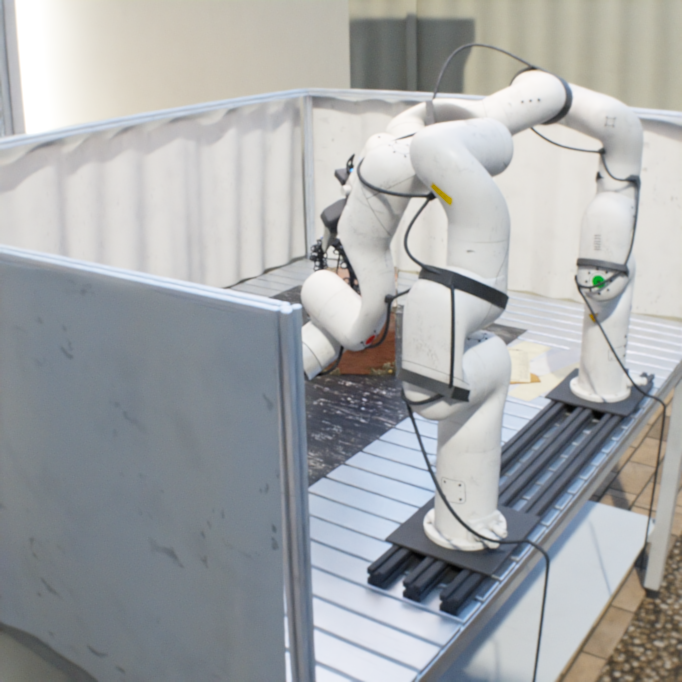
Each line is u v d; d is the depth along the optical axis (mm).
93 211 2189
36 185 2024
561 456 1634
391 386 1950
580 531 2460
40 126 2119
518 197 2482
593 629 2403
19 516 1073
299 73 2929
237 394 751
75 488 953
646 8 3926
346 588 1273
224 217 2607
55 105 2144
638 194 1601
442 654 1152
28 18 2016
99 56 2225
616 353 1604
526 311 2399
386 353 1989
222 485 796
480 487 1273
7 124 2078
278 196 2800
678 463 2360
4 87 2046
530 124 1579
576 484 1530
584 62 4191
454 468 1268
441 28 4572
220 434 776
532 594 2198
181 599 921
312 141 2819
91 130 2086
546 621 2092
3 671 1934
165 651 967
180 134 2378
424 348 1150
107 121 2121
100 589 995
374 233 1290
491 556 1275
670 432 2349
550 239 2460
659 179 2232
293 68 2897
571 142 2346
